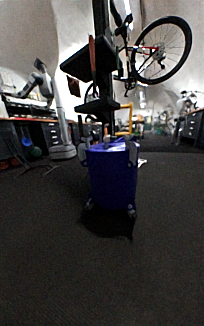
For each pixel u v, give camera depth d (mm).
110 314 207
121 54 2852
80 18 1619
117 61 549
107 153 372
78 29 1789
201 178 784
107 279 276
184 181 766
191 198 576
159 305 212
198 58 2166
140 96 7191
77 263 321
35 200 677
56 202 645
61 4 1312
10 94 1193
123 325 188
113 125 994
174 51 2434
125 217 495
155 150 1913
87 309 217
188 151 1668
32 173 1196
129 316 201
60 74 2423
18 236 422
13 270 299
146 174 944
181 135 2219
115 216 507
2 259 330
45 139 2053
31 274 291
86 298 238
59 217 523
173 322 182
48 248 372
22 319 197
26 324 190
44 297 239
